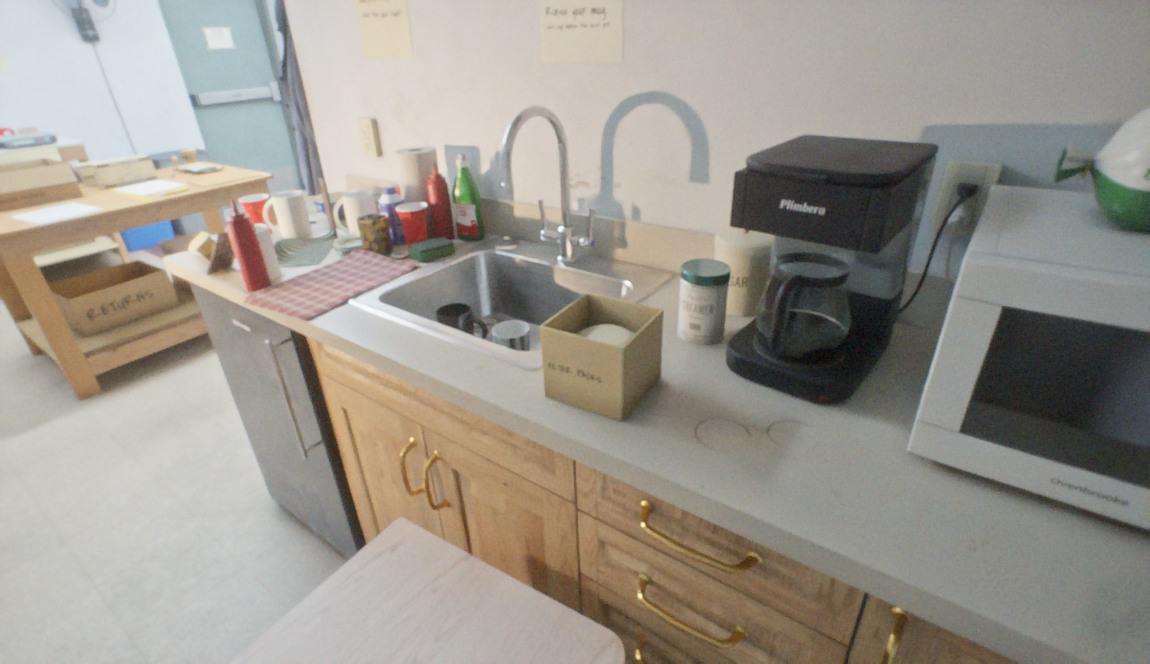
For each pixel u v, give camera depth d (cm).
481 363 97.8
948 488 67.4
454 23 140.8
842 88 96.5
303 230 164.8
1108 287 53.3
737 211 80.0
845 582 60.9
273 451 172.7
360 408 128.0
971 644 60.4
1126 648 49.9
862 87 94.7
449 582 95.6
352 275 135.4
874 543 60.8
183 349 304.8
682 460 73.9
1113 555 58.3
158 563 177.7
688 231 123.5
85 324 275.5
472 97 146.8
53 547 185.5
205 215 354.0
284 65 195.4
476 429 103.7
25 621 161.7
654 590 91.0
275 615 159.7
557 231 138.3
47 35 414.4
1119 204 62.6
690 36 108.1
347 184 193.2
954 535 61.2
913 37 88.0
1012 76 83.0
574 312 89.8
